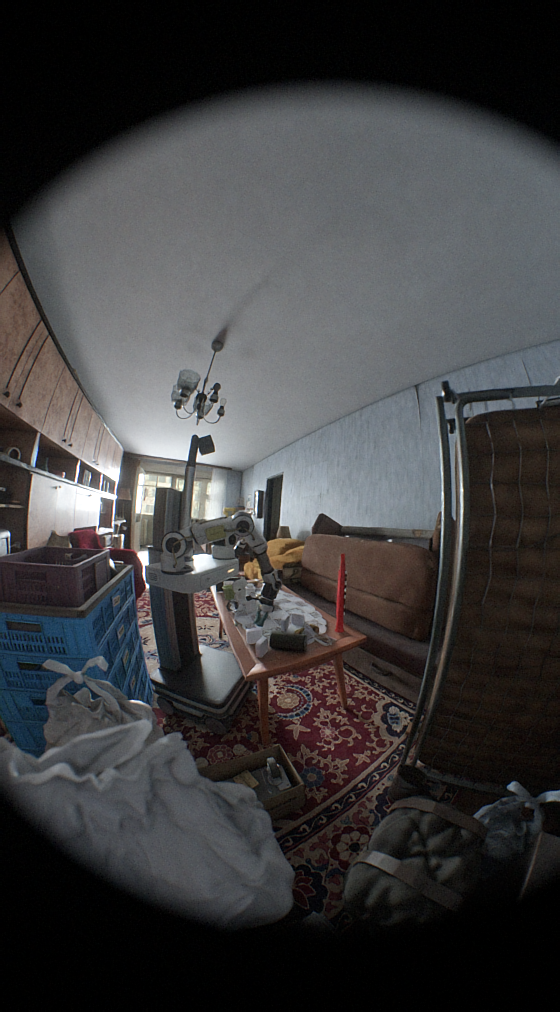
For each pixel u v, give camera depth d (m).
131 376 1.556
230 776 0.396
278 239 0.619
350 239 0.629
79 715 0.172
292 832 0.252
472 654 0.420
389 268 0.789
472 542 0.439
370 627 1.261
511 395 0.339
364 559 1.429
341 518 2.727
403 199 0.377
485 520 0.416
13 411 0.419
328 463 3.017
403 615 1.108
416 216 0.451
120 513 3.933
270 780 0.392
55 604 0.282
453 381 1.645
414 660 0.923
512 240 0.405
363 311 1.147
